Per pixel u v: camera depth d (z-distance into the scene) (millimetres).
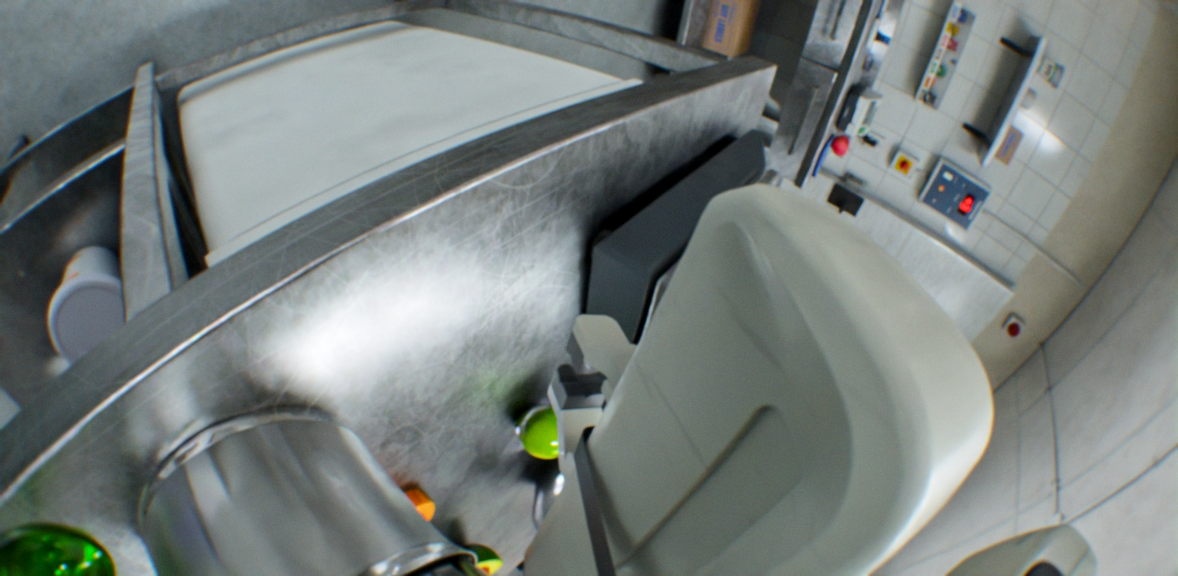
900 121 1639
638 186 362
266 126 375
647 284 311
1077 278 1277
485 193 217
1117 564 437
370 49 605
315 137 359
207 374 124
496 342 305
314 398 182
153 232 162
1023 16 1015
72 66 308
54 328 168
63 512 63
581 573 124
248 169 309
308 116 395
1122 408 753
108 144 362
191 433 123
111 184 235
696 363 88
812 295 61
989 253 1592
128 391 93
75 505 69
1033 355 1561
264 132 364
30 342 176
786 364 68
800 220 70
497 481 464
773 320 71
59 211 188
